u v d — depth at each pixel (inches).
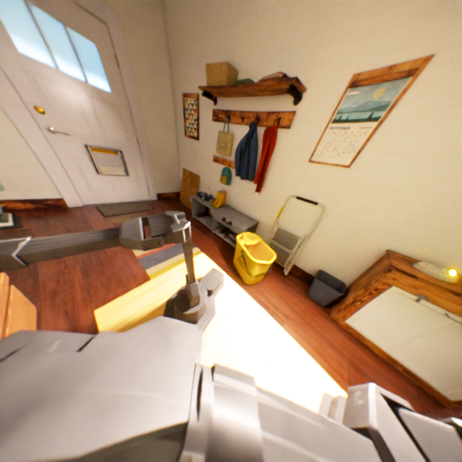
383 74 42.62
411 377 48.99
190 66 84.75
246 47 62.90
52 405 2.93
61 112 76.95
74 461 2.62
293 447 4.11
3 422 2.74
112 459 2.99
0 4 65.18
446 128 39.65
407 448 5.24
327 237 59.22
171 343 4.39
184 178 119.86
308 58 51.17
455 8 37.65
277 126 60.08
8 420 2.76
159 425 3.06
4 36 66.29
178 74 92.68
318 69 50.05
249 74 64.08
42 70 71.56
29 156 77.15
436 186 41.96
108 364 3.53
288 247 66.93
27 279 53.94
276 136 58.65
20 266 9.36
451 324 40.47
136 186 107.72
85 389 3.15
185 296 21.35
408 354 47.15
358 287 51.35
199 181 109.06
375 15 42.81
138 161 102.15
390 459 4.89
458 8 37.50
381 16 42.34
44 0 68.40
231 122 74.39
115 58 81.25
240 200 85.27
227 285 27.73
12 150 74.48
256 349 20.49
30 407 2.88
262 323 23.27
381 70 42.71
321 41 48.86
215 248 80.06
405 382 48.76
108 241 10.69
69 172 85.60
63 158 82.50
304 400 18.15
